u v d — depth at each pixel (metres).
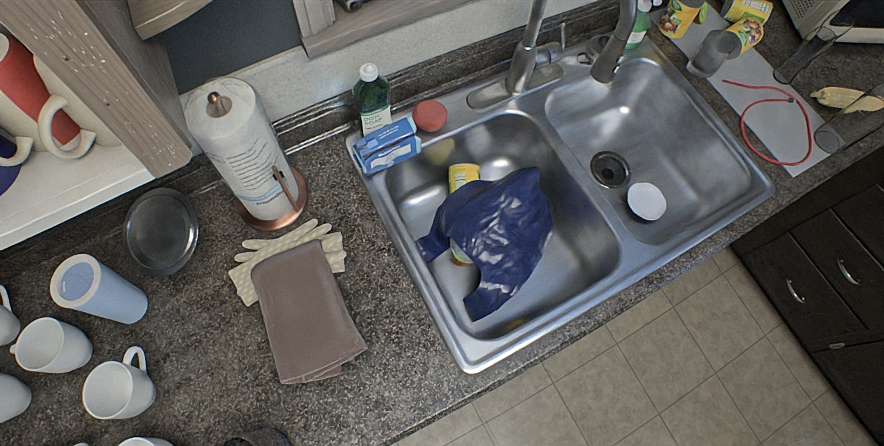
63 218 0.434
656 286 0.848
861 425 1.575
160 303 0.821
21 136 0.423
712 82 1.049
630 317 1.745
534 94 1.017
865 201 1.206
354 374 0.779
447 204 1.021
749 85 1.042
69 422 0.731
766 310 1.756
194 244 0.821
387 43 0.852
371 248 0.871
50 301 0.816
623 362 1.676
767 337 1.711
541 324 0.813
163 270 0.820
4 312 0.753
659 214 1.087
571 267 1.043
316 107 0.899
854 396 1.478
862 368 1.411
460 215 0.982
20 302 0.814
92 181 0.435
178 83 0.700
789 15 1.165
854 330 1.386
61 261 0.850
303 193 0.903
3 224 0.415
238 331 0.804
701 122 1.020
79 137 0.456
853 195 1.231
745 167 0.955
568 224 1.032
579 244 1.022
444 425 1.587
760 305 1.764
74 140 0.455
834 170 0.961
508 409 1.610
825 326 1.481
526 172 0.987
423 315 0.822
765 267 1.638
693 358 1.680
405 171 1.006
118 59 0.328
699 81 1.054
